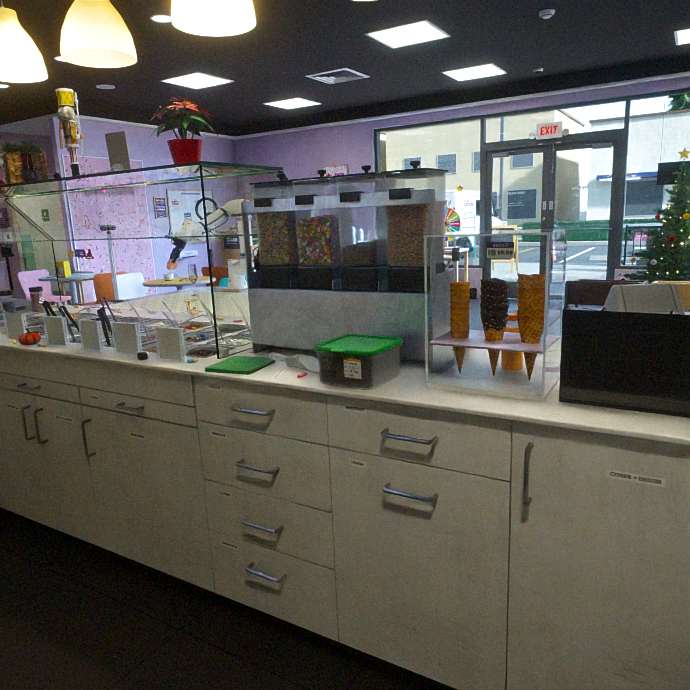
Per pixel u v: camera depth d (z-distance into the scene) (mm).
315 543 1628
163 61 5909
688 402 1157
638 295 3198
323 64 6299
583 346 1242
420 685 1618
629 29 5527
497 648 1392
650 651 1202
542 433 1224
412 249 1559
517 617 1346
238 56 5849
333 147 9364
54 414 2183
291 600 1727
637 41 5948
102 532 2183
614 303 3218
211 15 2072
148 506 1999
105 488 2111
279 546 1706
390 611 1539
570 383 1273
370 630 1590
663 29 5575
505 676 1398
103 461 2082
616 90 7169
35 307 3043
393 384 1482
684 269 6911
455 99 8027
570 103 7518
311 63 6237
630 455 1141
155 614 1961
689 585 1135
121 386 1936
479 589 1383
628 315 1182
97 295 6320
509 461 1276
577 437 1188
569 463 1207
